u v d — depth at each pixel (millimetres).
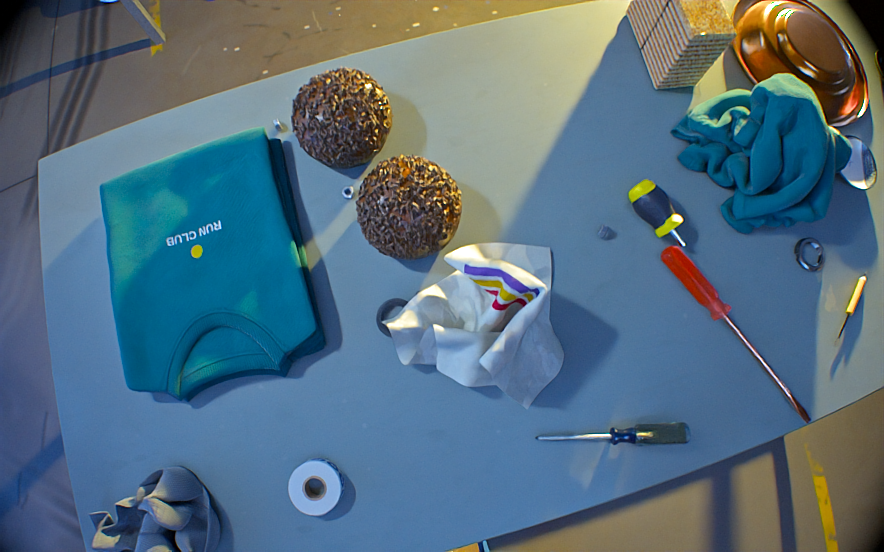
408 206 555
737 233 633
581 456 584
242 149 622
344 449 590
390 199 555
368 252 635
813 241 621
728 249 629
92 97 1592
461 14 1619
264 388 605
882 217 636
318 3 1640
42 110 1592
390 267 631
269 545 569
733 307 614
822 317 610
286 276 592
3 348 1426
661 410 592
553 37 693
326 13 1630
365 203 569
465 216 643
